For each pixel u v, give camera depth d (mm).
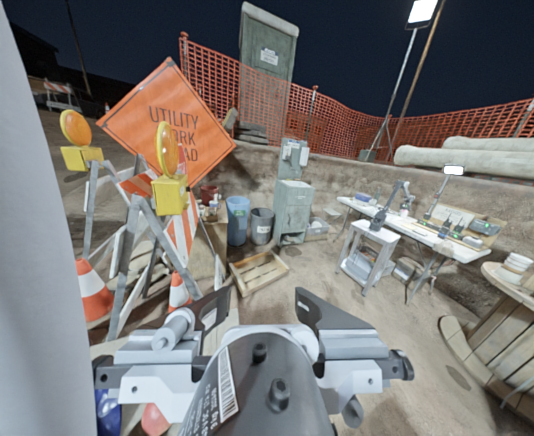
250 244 2155
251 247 2095
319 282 1693
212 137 1711
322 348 87
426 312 1529
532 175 1665
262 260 1876
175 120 1535
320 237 2537
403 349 1178
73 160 859
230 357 56
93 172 913
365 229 1543
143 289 1316
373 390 75
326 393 66
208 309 125
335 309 122
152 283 1381
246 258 1875
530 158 1660
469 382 1042
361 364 79
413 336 1284
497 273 1076
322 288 1620
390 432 794
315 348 73
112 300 1088
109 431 315
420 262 2098
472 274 1745
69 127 815
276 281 1616
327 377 71
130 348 78
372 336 94
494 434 836
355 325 101
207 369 60
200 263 1434
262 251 2051
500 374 1051
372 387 75
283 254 2059
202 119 1613
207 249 1407
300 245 2325
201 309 114
